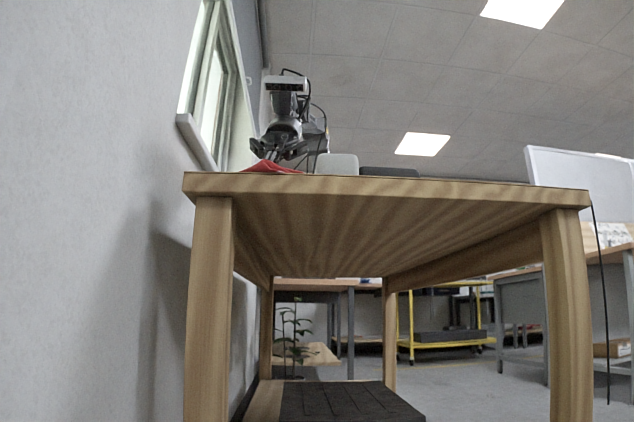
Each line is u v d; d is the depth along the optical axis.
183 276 0.760
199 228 0.535
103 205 0.413
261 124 2.406
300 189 0.536
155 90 0.558
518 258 0.710
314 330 4.527
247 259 0.899
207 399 0.468
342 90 3.170
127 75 0.450
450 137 3.953
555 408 0.509
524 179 5.103
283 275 1.815
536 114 3.289
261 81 2.274
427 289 4.051
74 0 0.299
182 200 0.745
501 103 3.175
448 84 2.971
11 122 0.240
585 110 3.077
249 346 1.992
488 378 2.420
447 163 4.685
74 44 0.316
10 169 0.245
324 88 3.148
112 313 0.434
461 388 2.187
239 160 1.947
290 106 0.729
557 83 2.733
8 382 0.230
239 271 0.815
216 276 0.516
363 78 2.978
